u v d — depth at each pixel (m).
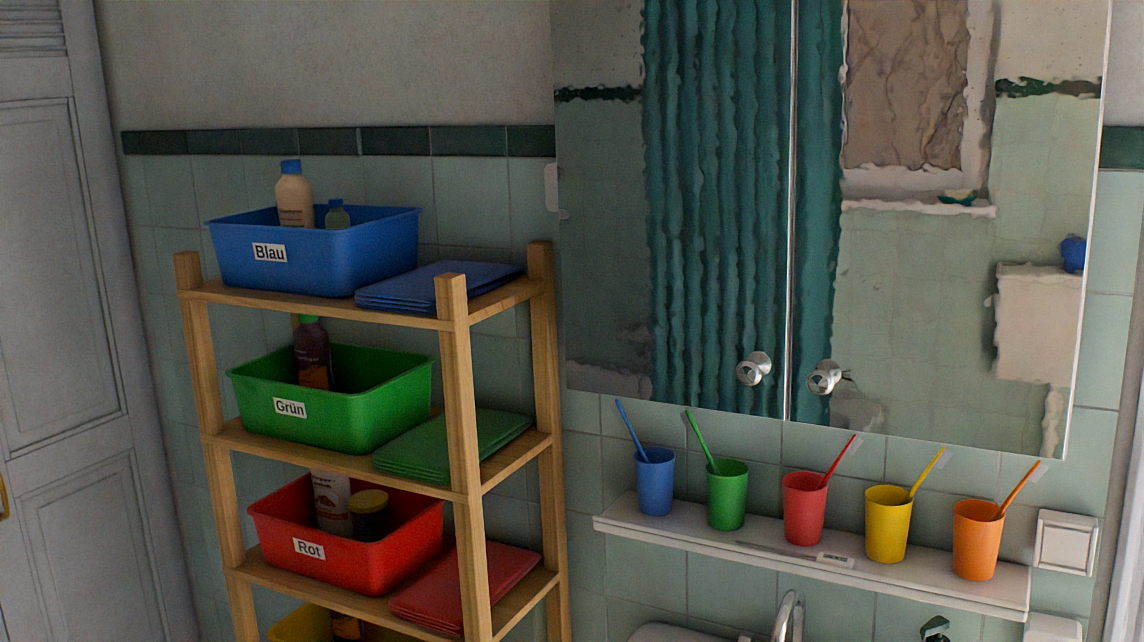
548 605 1.623
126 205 1.980
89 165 1.893
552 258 1.467
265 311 1.836
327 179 1.669
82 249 1.906
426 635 1.434
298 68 1.646
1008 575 1.212
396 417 1.515
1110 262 1.098
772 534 1.353
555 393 1.518
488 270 1.442
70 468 1.916
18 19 1.734
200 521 2.130
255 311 1.851
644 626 1.543
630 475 1.515
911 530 1.306
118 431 2.013
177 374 2.029
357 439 1.452
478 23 1.445
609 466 1.531
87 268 1.920
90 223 1.910
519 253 1.508
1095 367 1.135
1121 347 1.115
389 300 1.308
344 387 1.707
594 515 1.418
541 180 1.454
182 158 1.843
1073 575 1.212
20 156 1.764
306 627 1.784
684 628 1.532
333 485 1.693
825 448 1.339
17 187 1.765
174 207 1.892
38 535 1.871
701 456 1.442
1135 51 1.036
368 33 1.552
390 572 1.537
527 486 1.627
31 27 1.759
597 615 1.625
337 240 1.361
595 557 1.593
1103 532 1.186
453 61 1.485
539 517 1.631
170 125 1.847
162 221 1.922
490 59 1.451
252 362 1.608
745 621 1.480
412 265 1.518
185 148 1.826
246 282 1.480
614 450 1.518
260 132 1.715
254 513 1.609
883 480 1.310
